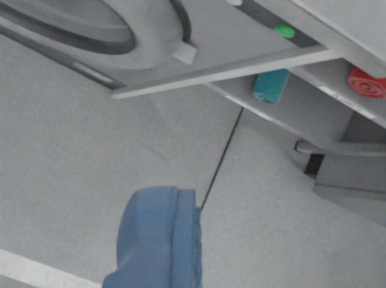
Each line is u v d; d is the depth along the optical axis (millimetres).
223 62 850
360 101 1072
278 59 735
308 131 1435
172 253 93
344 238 1683
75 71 1350
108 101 1389
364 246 1714
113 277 87
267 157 1574
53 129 1336
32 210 1318
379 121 1111
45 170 1329
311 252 1636
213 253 1508
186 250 94
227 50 795
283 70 1325
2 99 1289
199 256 102
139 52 806
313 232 1638
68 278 1352
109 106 1390
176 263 91
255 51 757
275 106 1395
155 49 758
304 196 1624
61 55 1227
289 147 1603
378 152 1311
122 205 1406
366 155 1371
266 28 674
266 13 626
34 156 1319
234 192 1533
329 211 1660
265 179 1572
